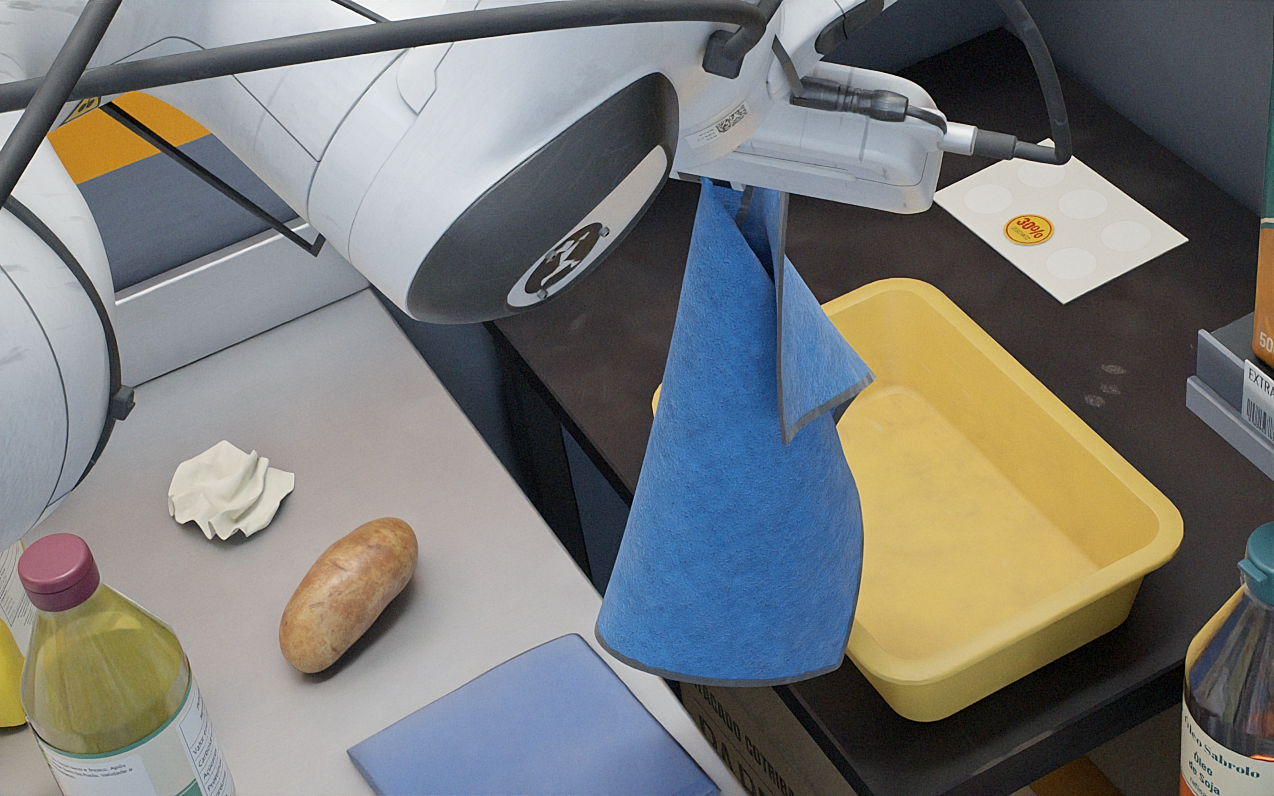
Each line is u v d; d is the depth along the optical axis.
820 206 1.563
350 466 1.422
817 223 1.549
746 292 0.982
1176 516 1.204
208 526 1.373
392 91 0.677
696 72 0.718
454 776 1.203
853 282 1.496
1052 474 1.289
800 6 0.782
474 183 0.671
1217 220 1.497
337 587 1.270
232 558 1.372
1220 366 0.900
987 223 1.523
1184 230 1.493
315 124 0.685
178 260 1.491
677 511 1.045
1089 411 1.375
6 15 0.603
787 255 1.526
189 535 1.392
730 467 1.030
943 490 1.336
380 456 1.425
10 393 0.500
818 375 1.019
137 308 1.473
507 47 0.660
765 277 0.984
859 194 0.883
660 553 1.058
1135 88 1.610
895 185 0.857
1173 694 1.271
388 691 1.275
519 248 0.682
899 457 1.362
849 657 1.245
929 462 1.355
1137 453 1.343
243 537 1.385
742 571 1.063
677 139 0.725
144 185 1.447
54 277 0.517
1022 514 1.313
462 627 1.305
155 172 1.445
